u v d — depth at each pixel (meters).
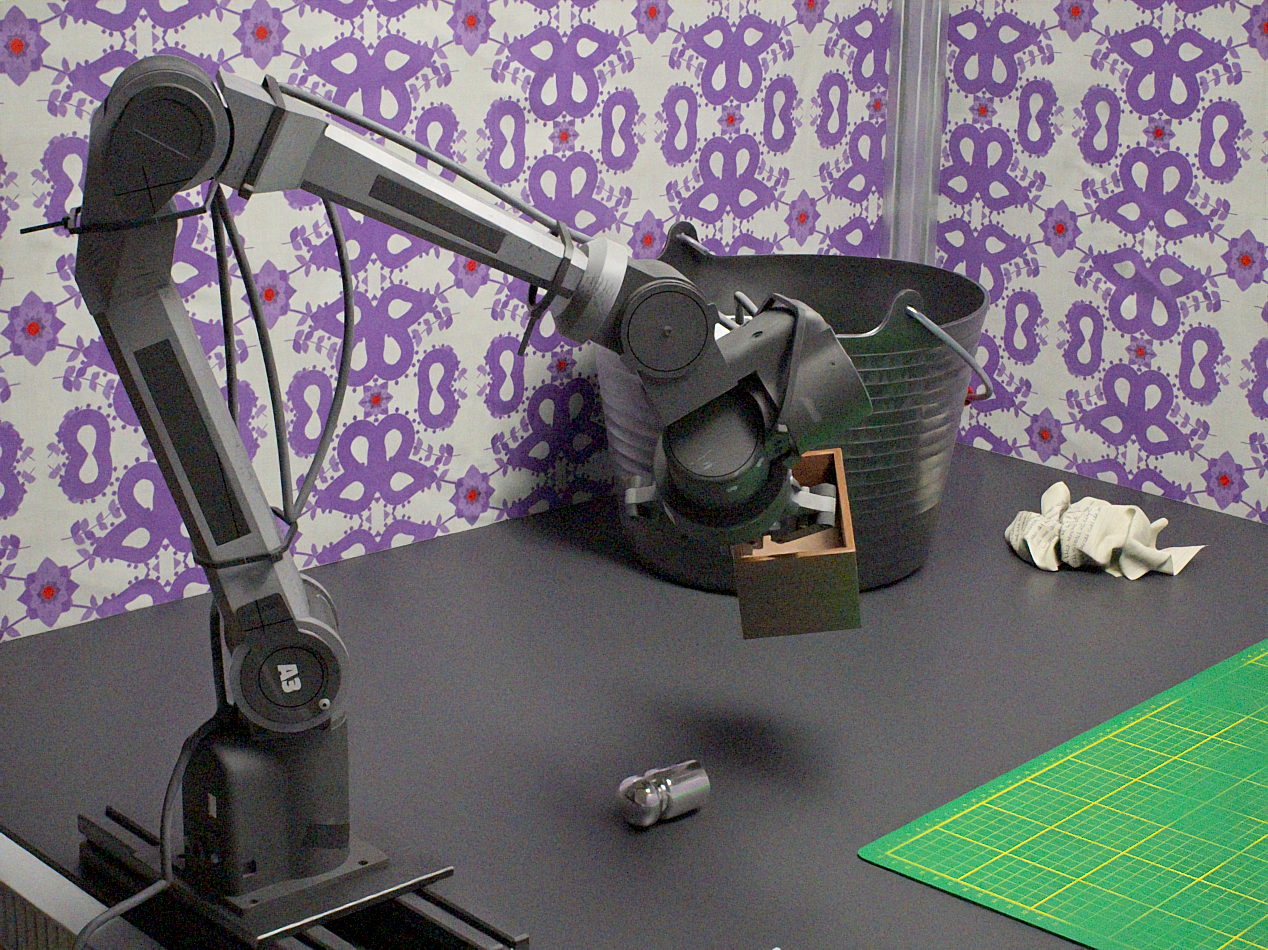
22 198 1.572
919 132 2.150
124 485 1.680
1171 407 2.032
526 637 1.667
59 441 1.634
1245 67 1.914
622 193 1.959
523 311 1.911
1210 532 1.951
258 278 1.721
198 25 1.637
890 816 1.374
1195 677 1.605
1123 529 1.834
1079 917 1.244
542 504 1.975
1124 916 1.247
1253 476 1.980
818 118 2.107
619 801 1.345
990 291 2.164
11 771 1.415
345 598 1.744
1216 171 1.953
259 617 1.134
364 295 1.793
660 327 1.153
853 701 1.555
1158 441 2.049
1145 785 1.420
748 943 1.213
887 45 2.150
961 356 1.706
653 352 1.155
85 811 1.360
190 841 1.178
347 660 1.152
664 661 1.624
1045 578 1.821
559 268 1.137
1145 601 1.771
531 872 1.291
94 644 1.637
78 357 1.630
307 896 1.178
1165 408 2.037
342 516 1.827
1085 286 2.079
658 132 1.972
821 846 1.331
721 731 1.499
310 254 1.749
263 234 1.715
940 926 1.236
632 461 1.781
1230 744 1.487
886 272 1.939
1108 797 1.401
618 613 1.722
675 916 1.242
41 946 1.253
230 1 1.651
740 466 1.183
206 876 1.182
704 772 1.366
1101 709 1.549
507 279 1.891
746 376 1.195
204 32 1.642
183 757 1.160
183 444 1.118
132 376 1.103
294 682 1.148
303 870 1.189
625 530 1.838
